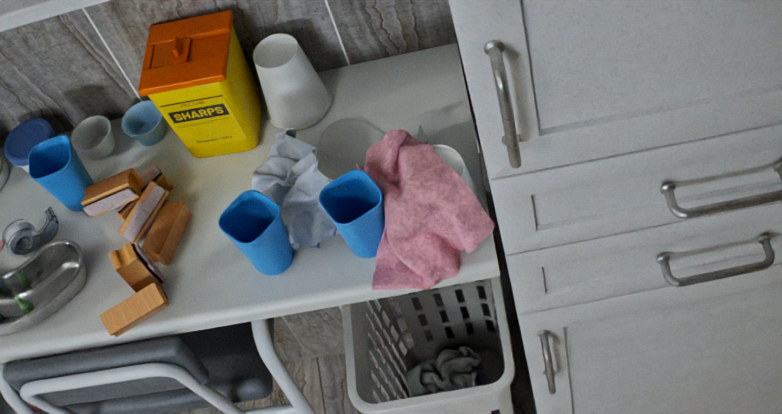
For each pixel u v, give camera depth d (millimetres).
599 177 961
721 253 1125
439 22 1261
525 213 1005
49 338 1181
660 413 1554
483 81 828
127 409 1374
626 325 1263
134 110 1322
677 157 942
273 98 1236
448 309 1818
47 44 1230
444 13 1248
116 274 1212
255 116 1269
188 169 1281
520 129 887
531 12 772
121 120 1363
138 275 1140
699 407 1552
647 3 770
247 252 1095
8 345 1190
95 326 1175
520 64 813
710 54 827
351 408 1964
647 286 1162
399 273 1110
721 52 826
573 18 781
